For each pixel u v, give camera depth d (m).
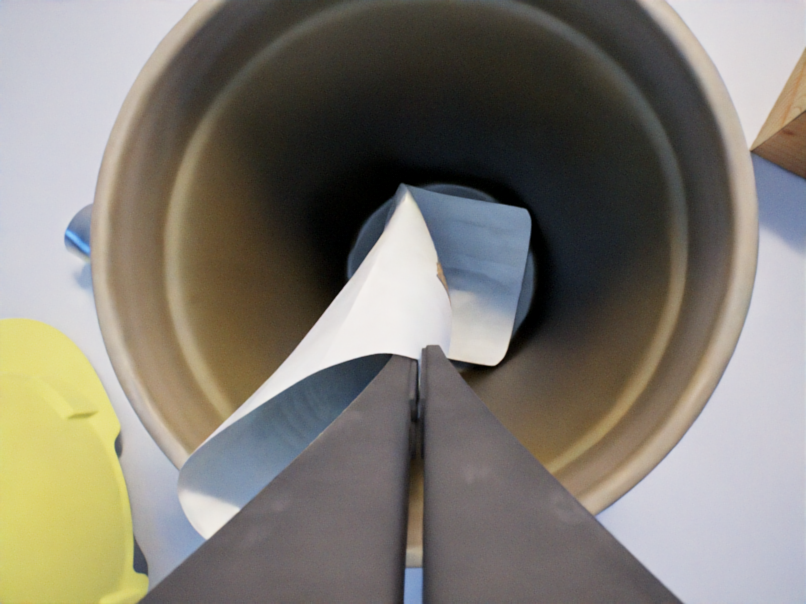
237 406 0.274
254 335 0.320
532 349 0.379
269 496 0.090
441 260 0.420
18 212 0.482
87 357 0.467
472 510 0.086
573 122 0.302
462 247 0.419
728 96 0.211
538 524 0.082
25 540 0.342
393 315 0.173
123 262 0.247
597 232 0.325
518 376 0.362
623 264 0.297
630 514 0.408
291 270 0.370
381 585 0.072
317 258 0.399
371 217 0.434
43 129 0.484
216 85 0.271
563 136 0.316
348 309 0.191
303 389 0.258
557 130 0.317
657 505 0.406
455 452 0.102
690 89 0.220
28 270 0.478
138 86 0.240
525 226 0.402
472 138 0.371
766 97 0.412
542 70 0.288
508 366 0.389
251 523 0.083
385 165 0.398
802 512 0.394
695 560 0.401
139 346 0.243
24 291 0.478
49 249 0.477
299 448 0.241
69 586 0.361
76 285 0.472
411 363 0.147
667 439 0.206
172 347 0.265
